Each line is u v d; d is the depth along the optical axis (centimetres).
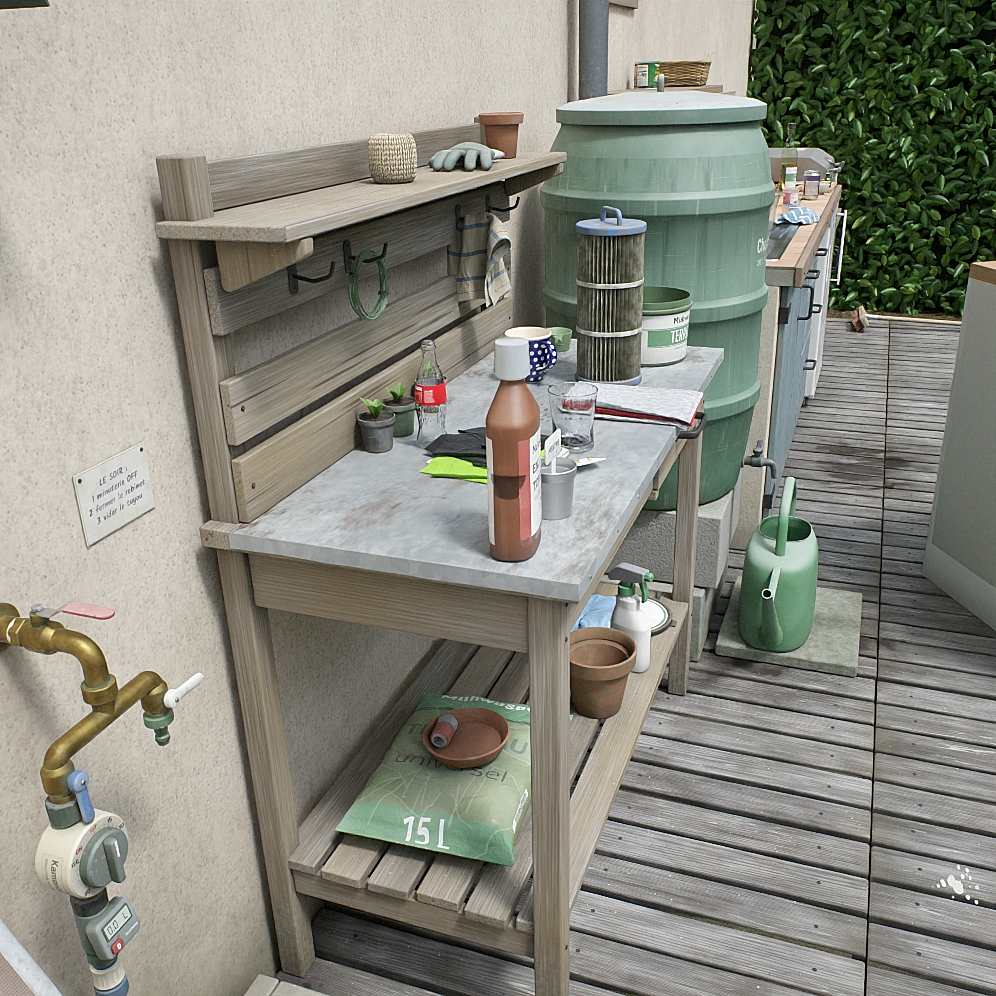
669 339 198.9
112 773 126.9
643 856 193.3
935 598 283.7
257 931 165.7
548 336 189.0
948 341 543.8
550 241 235.9
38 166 104.8
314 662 173.6
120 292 118.4
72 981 124.3
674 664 239.5
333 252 147.3
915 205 586.3
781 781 212.5
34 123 103.7
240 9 133.7
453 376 196.0
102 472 118.5
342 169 155.8
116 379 119.4
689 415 167.2
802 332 369.9
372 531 131.6
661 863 191.7
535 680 127.5
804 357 401.4
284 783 155.0
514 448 116.2
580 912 180.8
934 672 249.1
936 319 596.4
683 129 211.5
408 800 159.8
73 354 112.5
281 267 118.7
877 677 249.0
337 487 146.1
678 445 190.8
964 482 272.7
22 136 102.5
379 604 133.0
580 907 181.9
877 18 555.7
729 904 181.7
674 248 217.5
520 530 120.1
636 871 189.8
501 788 160.4
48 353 109.0
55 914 120.1
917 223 596.6
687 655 237.7
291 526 133.6
